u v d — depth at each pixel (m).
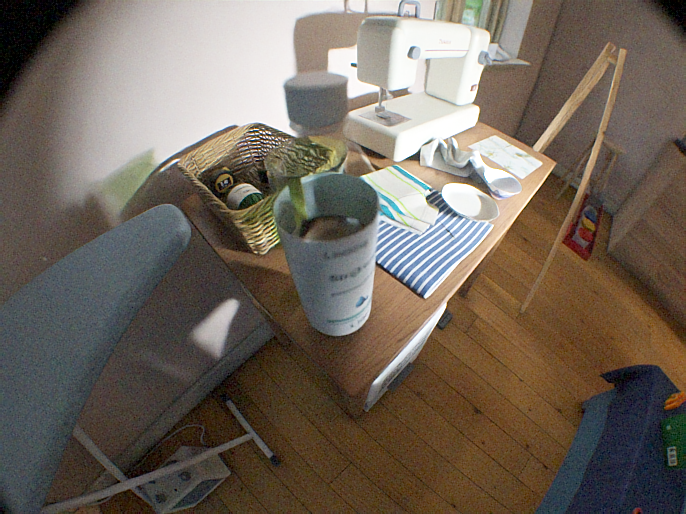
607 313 1.232
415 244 0.403
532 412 0.971
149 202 0.414
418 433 0.936
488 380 1.043
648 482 0.431
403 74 0.377
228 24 0.287
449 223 0.432
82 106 0.207
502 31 0.987
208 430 0.894
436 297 0.360
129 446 0.724
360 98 0.643
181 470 0.628
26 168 0.180
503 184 0.485
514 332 1.157
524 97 1.566
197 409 0.930
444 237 0.414
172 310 0.623
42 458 0.119
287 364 1.052
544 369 1.067
